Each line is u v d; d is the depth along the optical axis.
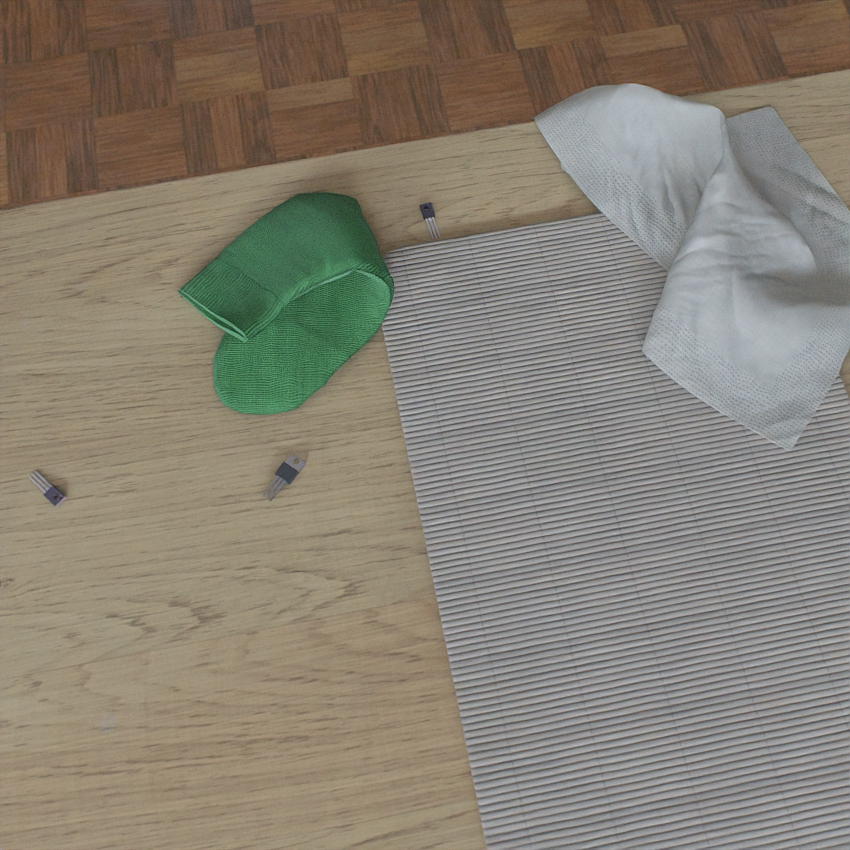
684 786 0.473
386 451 0.547
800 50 1.621
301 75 1.618
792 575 0.512
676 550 0.518
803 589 0.509
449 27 1.653
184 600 0.516
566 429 0.546
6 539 0.531
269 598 0.516
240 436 0.552
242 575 0.521
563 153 0.615
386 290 0.563
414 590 0.516
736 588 0.510
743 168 0.613
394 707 0.493
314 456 0.547
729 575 0.512
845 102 0.636
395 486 0.539
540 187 0.614
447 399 0.554
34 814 0.477
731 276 0.545
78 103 1.604
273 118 1.585
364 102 1.594
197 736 0.489
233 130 1.577
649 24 1.648
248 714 0.493
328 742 0.487
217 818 0.474
